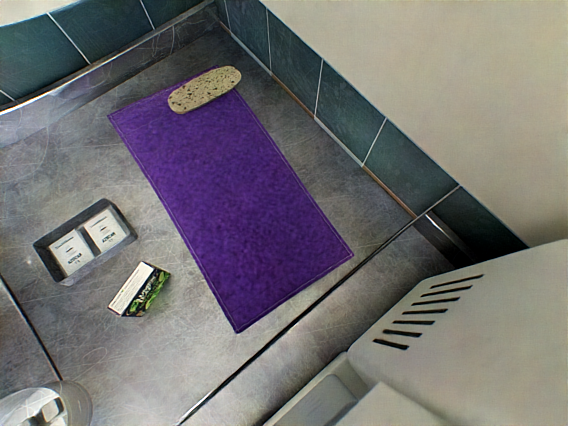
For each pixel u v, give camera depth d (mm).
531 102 307
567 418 128
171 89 677
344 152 635
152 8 629
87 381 508
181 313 539
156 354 520
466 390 176
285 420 417
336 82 527
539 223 386
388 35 387
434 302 360
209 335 528
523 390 149
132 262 566
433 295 390
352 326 532
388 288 551
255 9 584
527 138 331
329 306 542
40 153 634
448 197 485
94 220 578
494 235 457
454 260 548
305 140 644
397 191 588
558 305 186
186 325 533
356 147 604
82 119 659
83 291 551
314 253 566
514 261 291
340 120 590
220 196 601
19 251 573
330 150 636
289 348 522
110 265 565
